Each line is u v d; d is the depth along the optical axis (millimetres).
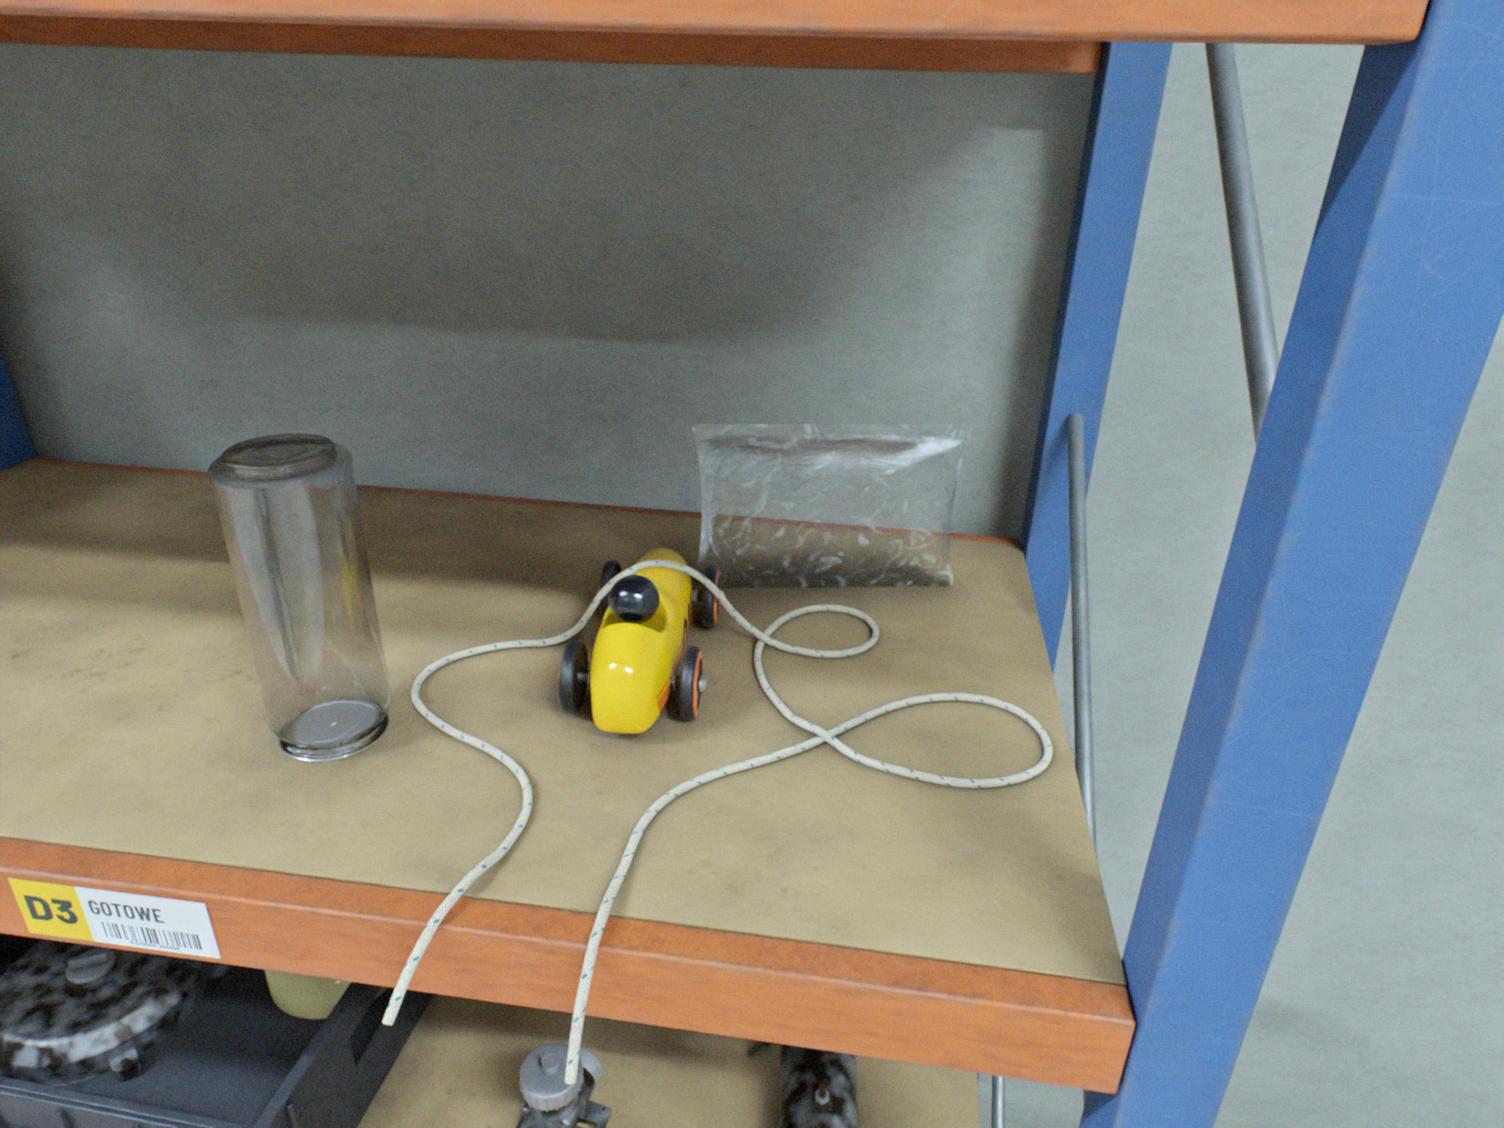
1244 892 362
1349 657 316
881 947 432
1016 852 488
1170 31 251
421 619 683
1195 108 704
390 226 827
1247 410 789
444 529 821
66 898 464
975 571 774
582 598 717
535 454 899
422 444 912
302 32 727
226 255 860
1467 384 275
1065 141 725
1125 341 780
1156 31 252
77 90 817
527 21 272
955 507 861
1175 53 691
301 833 488
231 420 930
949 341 800
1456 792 910
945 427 831
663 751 554
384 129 793
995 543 823
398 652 643
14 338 926
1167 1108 415
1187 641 884
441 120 784
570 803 513
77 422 956
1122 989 415
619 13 268
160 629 663
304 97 792
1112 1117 428
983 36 259
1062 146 727
